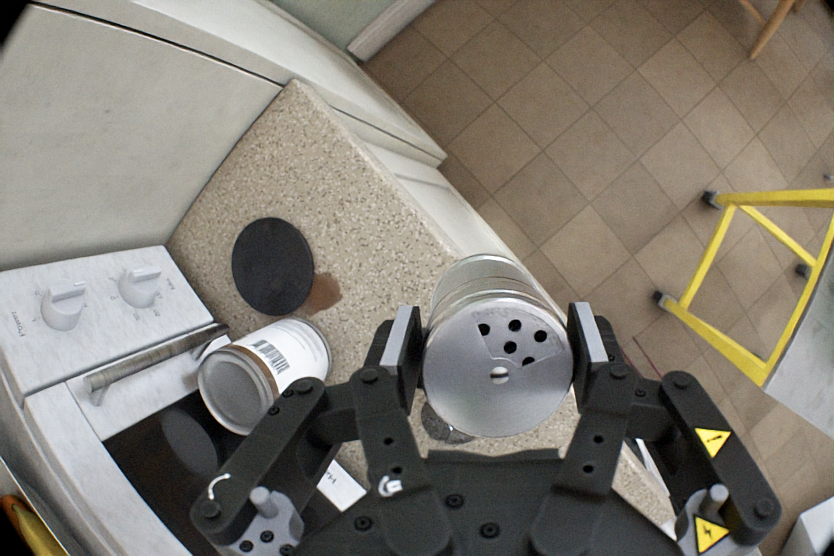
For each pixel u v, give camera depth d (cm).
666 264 114.4
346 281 39.2
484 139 122.1
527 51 114.7
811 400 45.7
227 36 28.0
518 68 116.2
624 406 10.1
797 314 47.5
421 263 37.3
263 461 9.5
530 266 124.4
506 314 13.4
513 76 117.0
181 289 40.6
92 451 21.2
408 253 37.5
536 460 9.2
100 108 22.1
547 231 121.8
